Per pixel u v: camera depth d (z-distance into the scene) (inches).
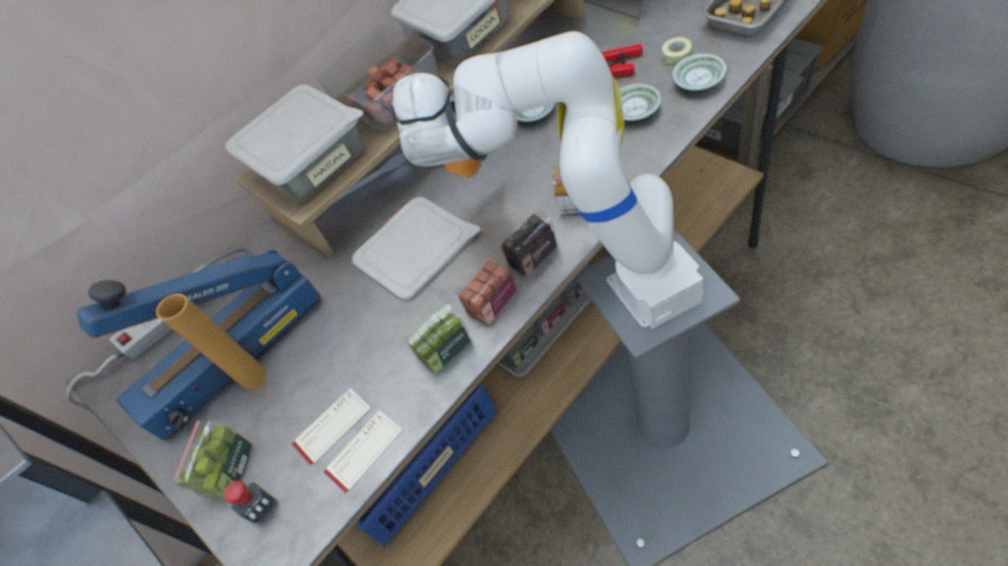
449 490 59.99
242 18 51.05
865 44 78.67
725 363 74.65
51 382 54.79
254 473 43.60
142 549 42.45
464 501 59.20
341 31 57.77
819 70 91.93
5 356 51.58
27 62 43.45
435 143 37.78
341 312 49.23
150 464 45.52
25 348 52.26
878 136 83.67
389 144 51.29
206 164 54.99
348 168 50.70
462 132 37.06
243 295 48.22
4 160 45.20
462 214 52.14
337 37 57.64
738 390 72.75
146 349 50.72
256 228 55.63
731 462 68.91
